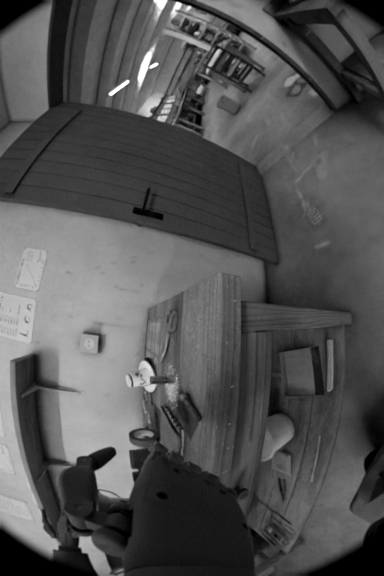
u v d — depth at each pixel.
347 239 0.719
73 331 0.661
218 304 0.271
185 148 1.081
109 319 0.753
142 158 0.886
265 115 1.420
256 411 0.289
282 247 1.175
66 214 0.758
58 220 0.731
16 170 0.518
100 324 0.728
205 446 0.214
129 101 3.261
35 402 0.465
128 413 0.661
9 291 0.543
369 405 0.426
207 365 0.267
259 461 0.259
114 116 0.881
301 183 1.031
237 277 0.297
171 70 4.393
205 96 4.501
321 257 0.872
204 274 1.051
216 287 0.286
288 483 0.461
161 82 4.970
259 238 1.147
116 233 0.869
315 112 0.822
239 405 0.277
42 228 0.681
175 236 1.028
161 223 0.831
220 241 0.972
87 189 0.694
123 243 0.875
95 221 0.828
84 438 0.521
